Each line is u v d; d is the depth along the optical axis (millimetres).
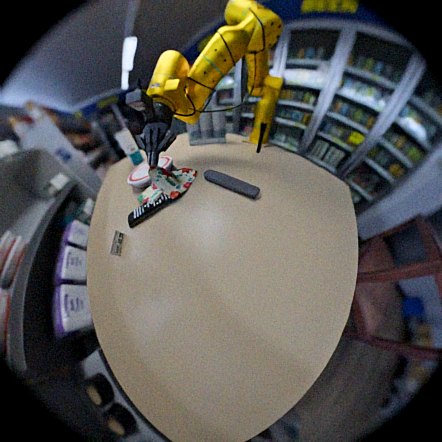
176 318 115
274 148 537
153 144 173
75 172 390
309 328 91
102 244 180
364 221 639
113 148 2013
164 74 84
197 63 99
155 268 161
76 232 249
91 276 128
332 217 220
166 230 208
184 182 299
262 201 251
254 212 231
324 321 91
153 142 169
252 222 216
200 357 80
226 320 117
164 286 144
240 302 132
